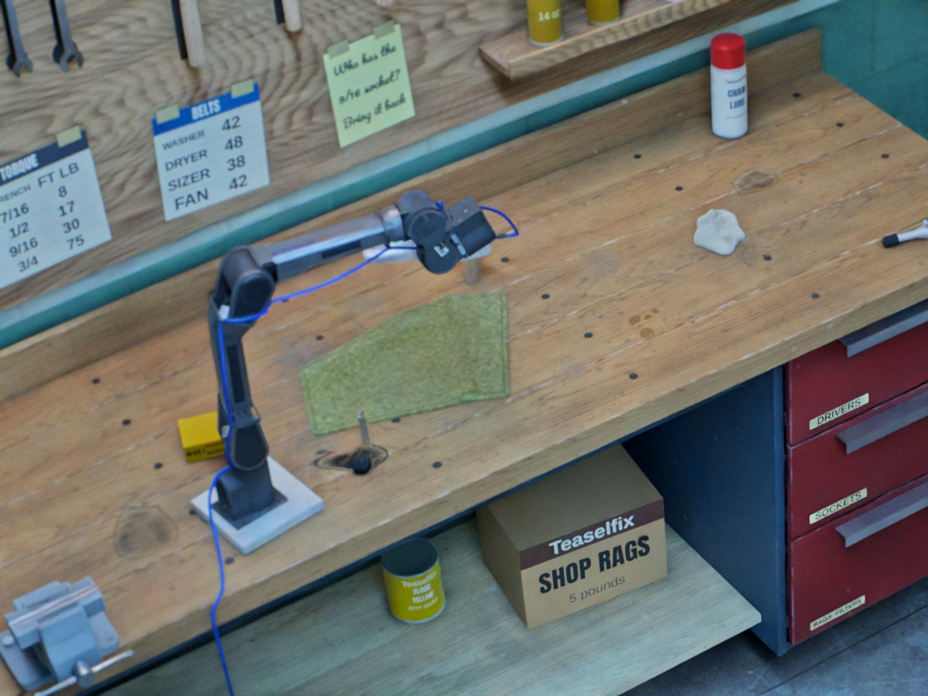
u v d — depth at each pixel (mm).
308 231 3859
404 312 3803
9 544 3375
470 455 3523
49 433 3580
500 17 3883
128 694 4119
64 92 3418
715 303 3818
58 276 3603
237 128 3667
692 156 4170
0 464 3522
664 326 3771
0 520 3418
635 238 3968
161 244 3702
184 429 3530
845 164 4144
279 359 3718
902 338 3973
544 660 4186
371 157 3880
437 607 4266
